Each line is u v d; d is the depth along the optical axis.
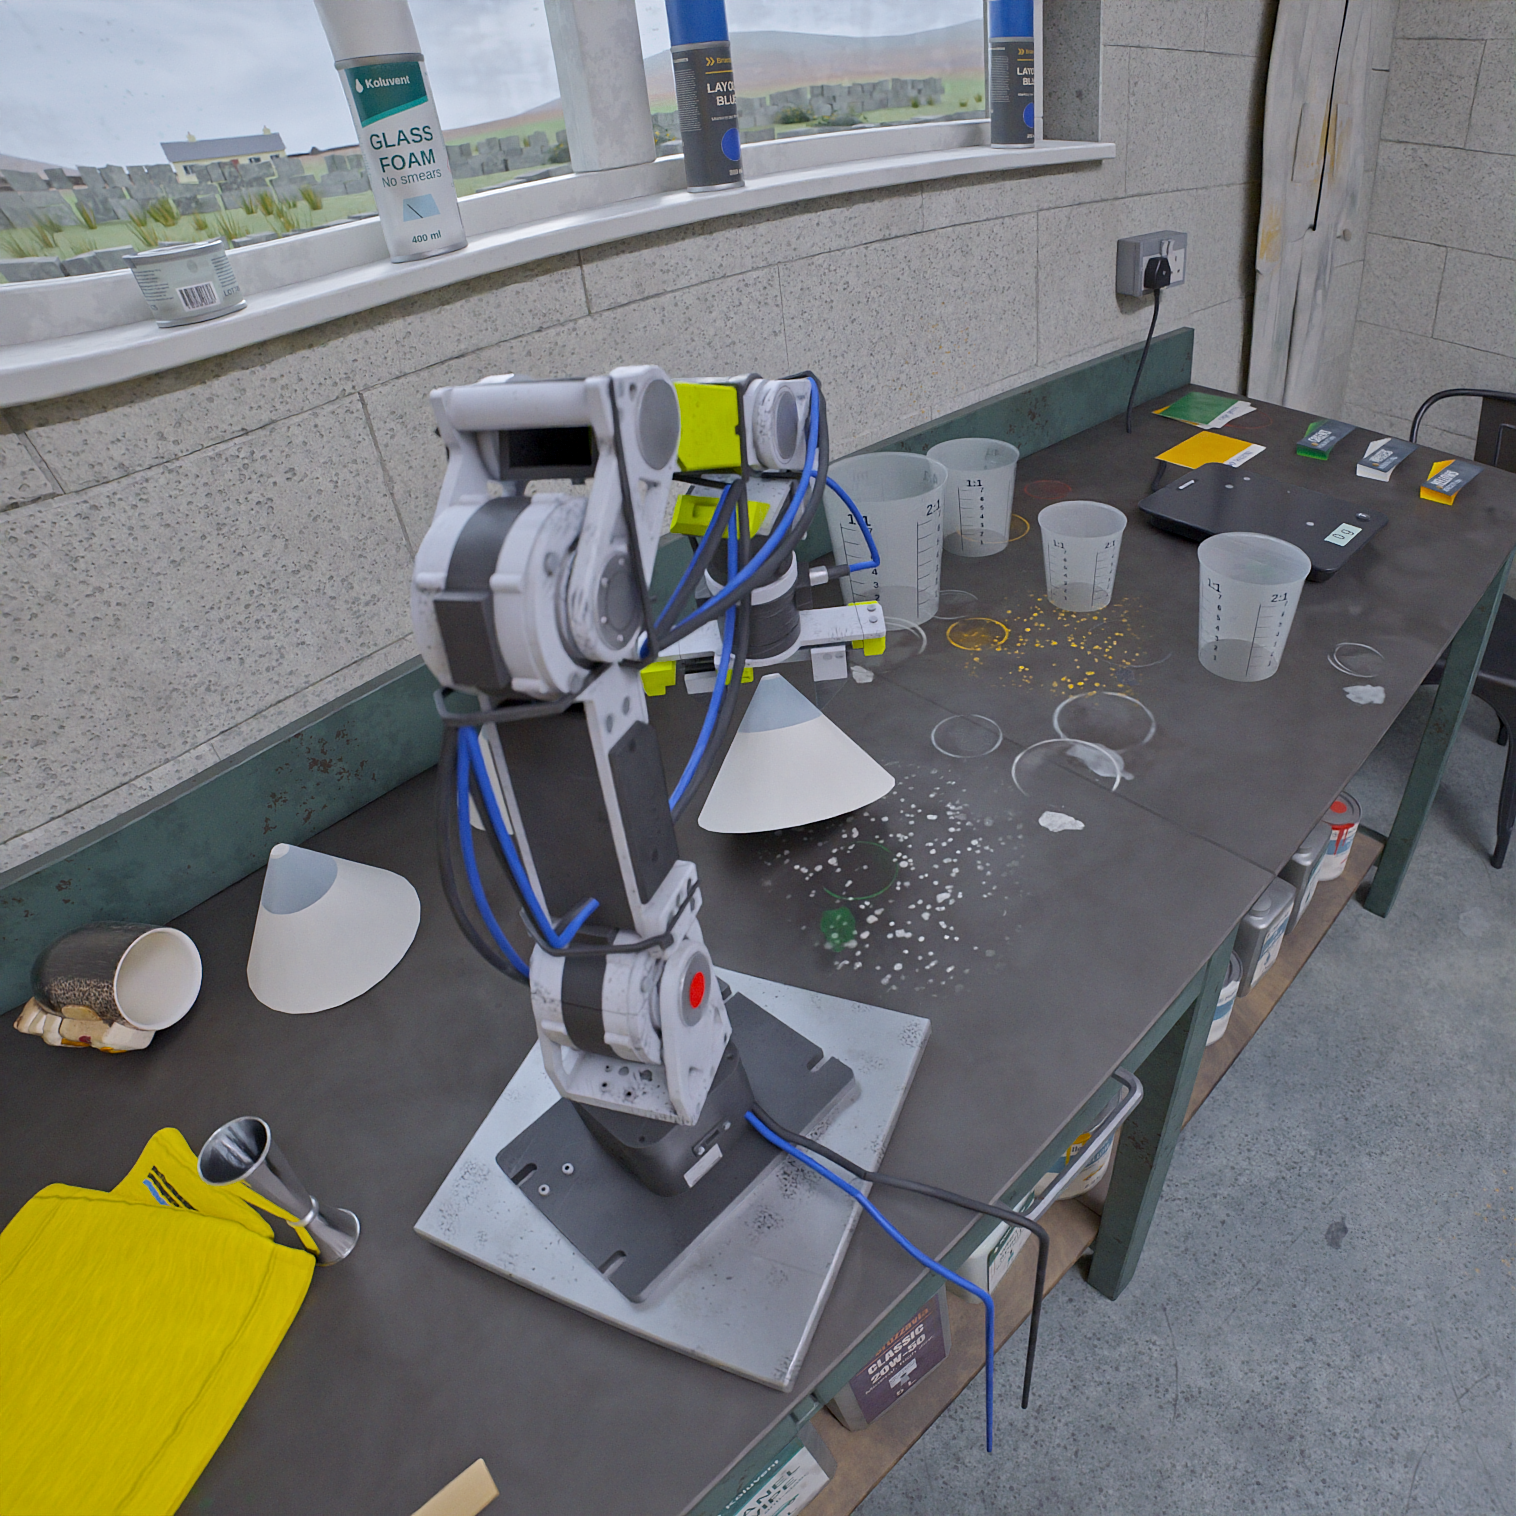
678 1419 0.407
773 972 0.635
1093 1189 1.211
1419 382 2.165
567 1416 0.405
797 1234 0.470
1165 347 1.494
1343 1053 1.549
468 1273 0.463
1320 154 1.606
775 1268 0.455
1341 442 1.375
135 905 0.645
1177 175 1.391
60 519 0.547
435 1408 0.405
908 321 1.107
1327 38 1.453
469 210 0.759
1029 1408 1.130
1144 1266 1.283
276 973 0.601
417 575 0.318
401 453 0.724
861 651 0.944
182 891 0.672
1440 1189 1.331
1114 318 1.420
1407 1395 1.098
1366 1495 1.010
